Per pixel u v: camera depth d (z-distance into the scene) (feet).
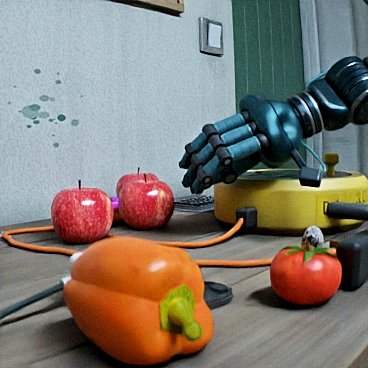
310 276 1.096
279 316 1.100
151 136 3.247
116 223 2.440
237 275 1.465
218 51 3.725
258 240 1.956
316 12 6.433
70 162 2.747
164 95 3.323
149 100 3.214
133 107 3.106
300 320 1.064
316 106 1.897
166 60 3.320
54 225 1.939
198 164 1.903
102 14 2.852
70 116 2.728
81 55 2.756
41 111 2.572
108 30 2.900
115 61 2.963
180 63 3.434
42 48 2.542
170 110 3.378
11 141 2.438
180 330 0.850
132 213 2.191
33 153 2.550
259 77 5.648
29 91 2.502
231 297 1.230
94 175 2.889
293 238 1.965
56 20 2.595
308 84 1.992
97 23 2.828
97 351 0.929
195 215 2.639
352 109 1.886
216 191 2.286
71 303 0.881
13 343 0.947
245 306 1.184
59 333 1.019
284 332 1.001
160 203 2.195
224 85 3.855
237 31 5.266
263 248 1.811
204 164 1.913
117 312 0.795
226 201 2.178
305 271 1.103
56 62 2.624
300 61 6.482
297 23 6.410
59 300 1.248
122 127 3.043
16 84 2.435
